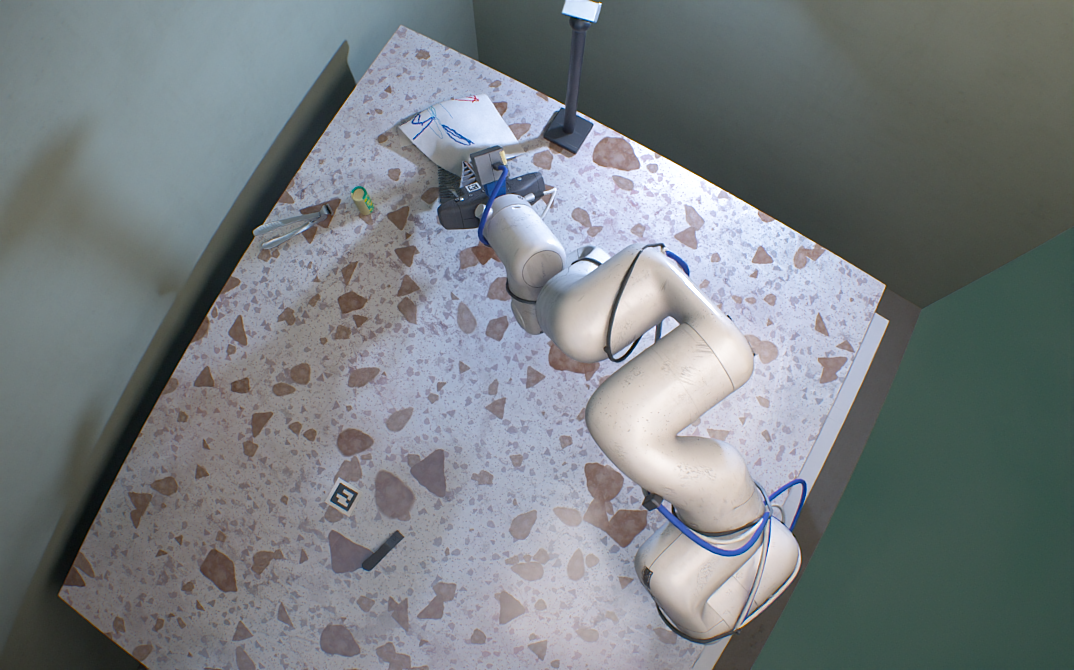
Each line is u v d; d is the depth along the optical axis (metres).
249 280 1.314
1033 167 1.376
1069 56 1.075
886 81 1.431
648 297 0.855
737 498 0.811
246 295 1.309
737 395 1.282
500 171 1.141
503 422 1.271
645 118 2.101
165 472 1.245
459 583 1.217
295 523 1.233
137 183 1.092
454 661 1.191
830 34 1.404
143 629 1.188
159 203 1.174
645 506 0.796
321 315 1.303
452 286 1.315
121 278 1.168
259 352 1.289
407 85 1.389
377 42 1.613
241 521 1.232
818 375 1.289
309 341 1.294
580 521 1.239
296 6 1.251
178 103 1.091
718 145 2.027
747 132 1.893
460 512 1.241
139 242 1.171
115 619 1.189
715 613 0.910
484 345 1.296
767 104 1.738
